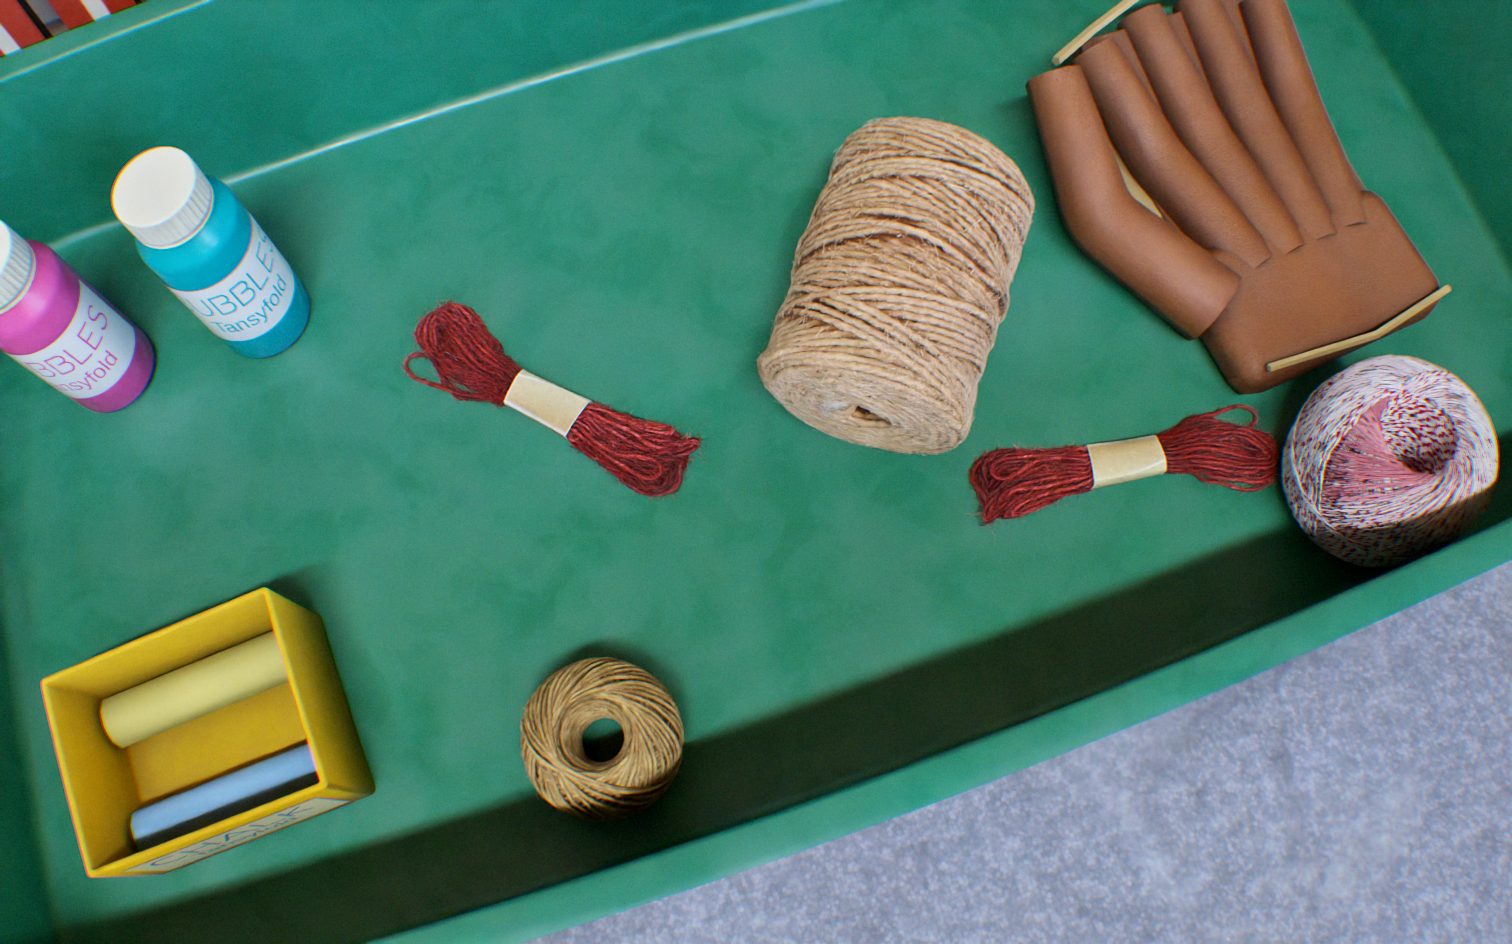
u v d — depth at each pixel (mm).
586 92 581
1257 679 710
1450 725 701
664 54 589
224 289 464
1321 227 527
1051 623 497
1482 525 513
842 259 457
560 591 498
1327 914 663
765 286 546
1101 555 507
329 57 512
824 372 447
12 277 414
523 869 461
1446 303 552
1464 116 554
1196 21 553
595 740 479
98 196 533
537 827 466
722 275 548
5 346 439
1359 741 697
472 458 517
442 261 548
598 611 496
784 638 494
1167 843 677
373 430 520
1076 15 603
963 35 596
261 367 530
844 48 592
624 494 513
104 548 500
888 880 669
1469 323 549
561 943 654
